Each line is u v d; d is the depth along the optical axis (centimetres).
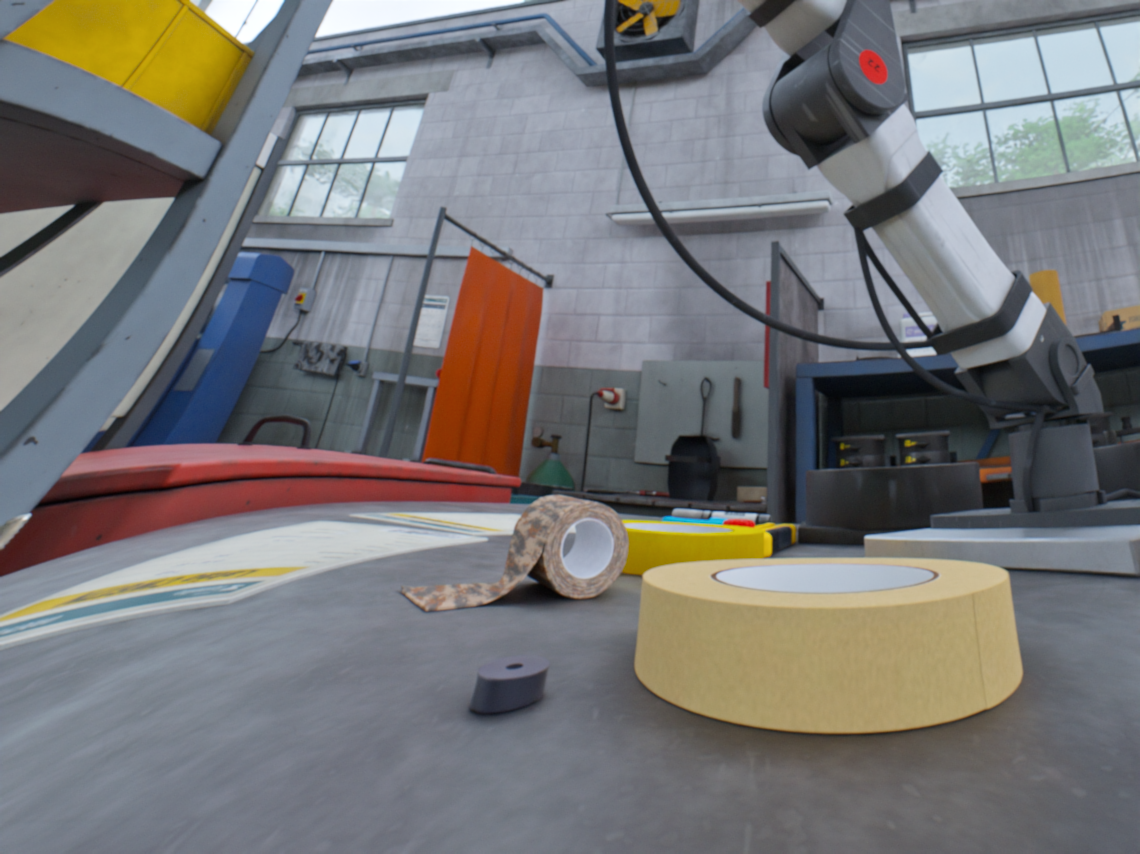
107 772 14.6
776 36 51.2
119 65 49.3
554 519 25.8
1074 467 39.3
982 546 33.7
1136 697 14.8
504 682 14.1
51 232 55.8
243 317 317.3
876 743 12.5
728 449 266.9
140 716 16.5
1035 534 33.7
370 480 59.9
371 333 336.2
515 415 284.4
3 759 16.5
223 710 15.7
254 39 68.8
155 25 52.7
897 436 211.5
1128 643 18.3
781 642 13.9
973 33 392.0
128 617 24.0
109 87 45.0
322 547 31.8
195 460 46.8
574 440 283.0
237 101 57.3
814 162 47.3
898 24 400.6
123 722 16.4
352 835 11.0
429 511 54.3
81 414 41.2
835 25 48.7
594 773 11.6
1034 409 41.9
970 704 13.8
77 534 43.3
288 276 351.6
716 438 268.0
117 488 44.6
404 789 11.7
